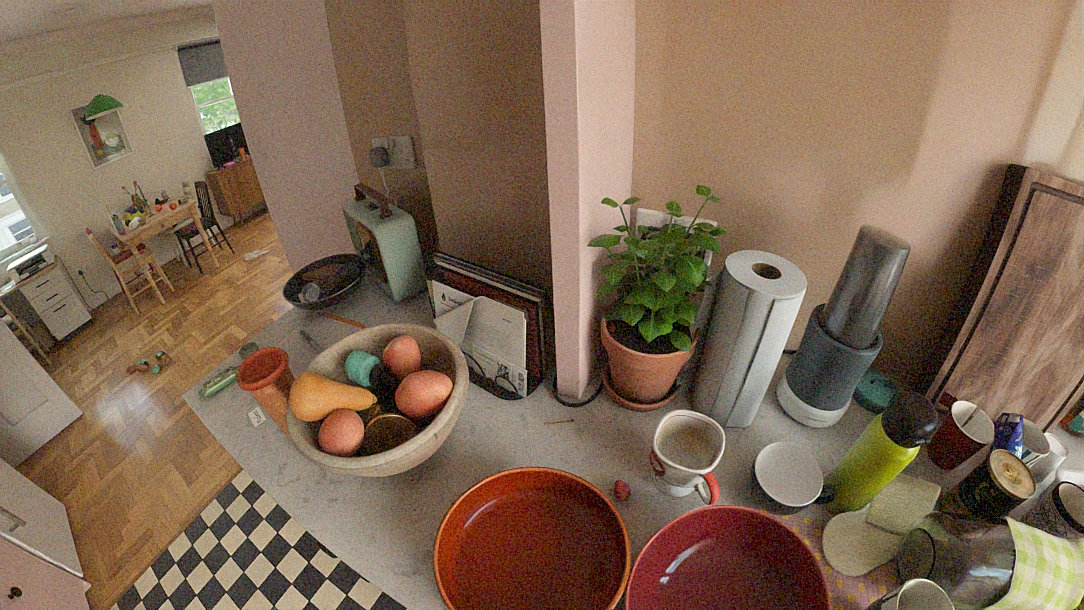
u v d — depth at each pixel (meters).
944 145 0.375
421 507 0.476
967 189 0.383
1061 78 0.236
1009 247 0.345
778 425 0.551
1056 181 0.275
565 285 0.509
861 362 0.444
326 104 0.906
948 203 0.410
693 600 0.348
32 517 0.725
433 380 0.467
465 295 0.628
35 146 1.810
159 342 2.162
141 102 2.666
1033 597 0.181
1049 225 0.299
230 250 3.465
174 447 1.432
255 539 1.127
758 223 0.588
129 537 0.998
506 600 0.361
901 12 0.317
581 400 0.632
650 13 0.477
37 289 1.853
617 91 0.477
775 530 0.364
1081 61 0.210
